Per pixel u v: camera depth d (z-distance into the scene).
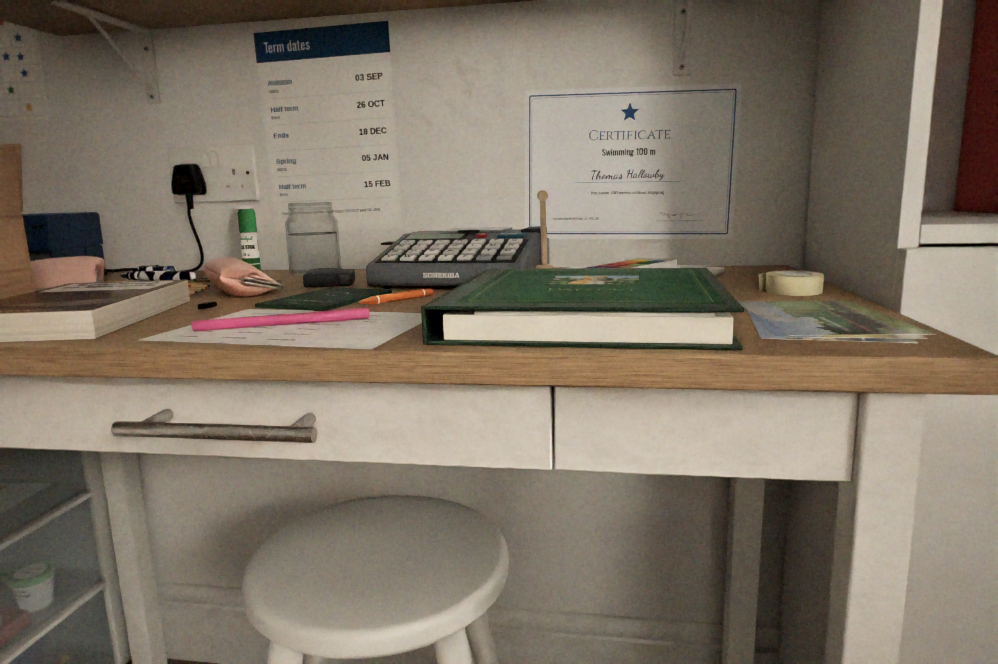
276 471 1.156
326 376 0.499
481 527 0.802
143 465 1.198
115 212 1.104
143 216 1.097
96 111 1.072
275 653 0.669
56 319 0.553
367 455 0.547
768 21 0.891
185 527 1.211
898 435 0.470
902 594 0.493
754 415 0.493
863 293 0.713
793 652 0.968
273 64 1.010
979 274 0.606
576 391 0.511
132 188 1.090
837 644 0.522
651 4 0.910
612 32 0.925
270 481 1.162
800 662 0.933
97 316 0.561
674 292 0.525
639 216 0.969
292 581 0.702
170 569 1.235
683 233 0.964
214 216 1.077
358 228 1.041
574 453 0.522
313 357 0.497
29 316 0.551
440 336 0.517
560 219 0.988
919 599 0.677
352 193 1.031
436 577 0.703
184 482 1.191
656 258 0.915
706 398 0.496
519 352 0.473
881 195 0.668
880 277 0.669
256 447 0.563
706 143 0.934
